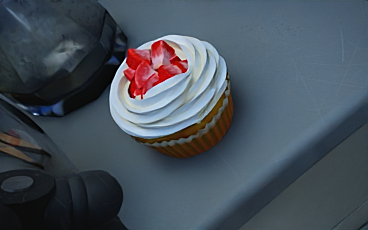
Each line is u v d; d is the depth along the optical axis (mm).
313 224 288
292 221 262
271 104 199
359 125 197
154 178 204
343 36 205
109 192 85
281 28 227
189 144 186
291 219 258
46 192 77
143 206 197
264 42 226
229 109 197
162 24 279
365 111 190
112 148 229
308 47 211
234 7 255
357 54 196
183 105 171
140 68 181
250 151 189
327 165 236
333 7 219
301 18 225
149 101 167
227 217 180
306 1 231
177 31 267
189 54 185
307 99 192
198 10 270
